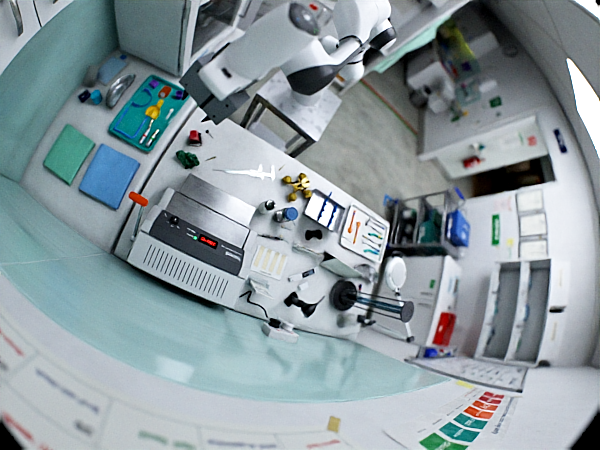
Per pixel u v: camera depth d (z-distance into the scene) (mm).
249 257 765
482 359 1020
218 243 721
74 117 571
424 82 3188
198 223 763
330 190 1125
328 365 527
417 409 304
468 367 745
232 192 888
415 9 1509
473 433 162
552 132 1168
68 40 340
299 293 963
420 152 3158
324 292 1024
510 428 126
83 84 585
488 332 1101
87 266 378
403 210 2404
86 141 590
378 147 2727
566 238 880
